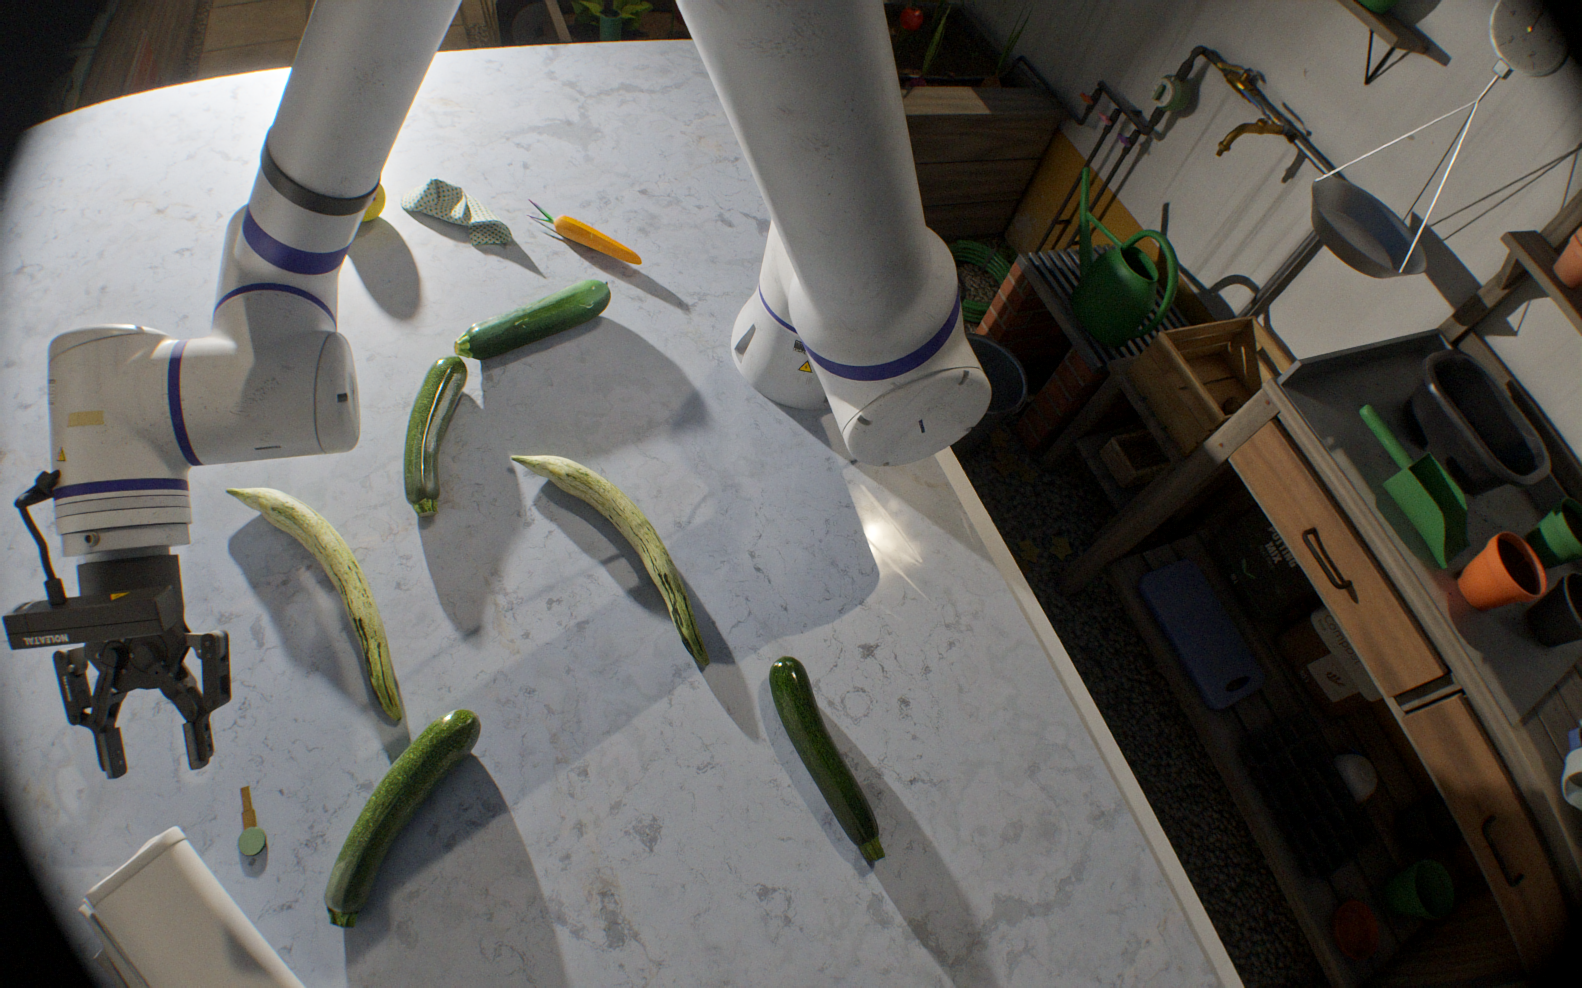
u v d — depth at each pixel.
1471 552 1.224
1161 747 1.855
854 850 0.730
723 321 1.051
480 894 0.638
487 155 1.125
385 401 0.869
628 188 1.152
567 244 1.062
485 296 0.982
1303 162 1.721
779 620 0.838
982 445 2.240
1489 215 1.372
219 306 0.566
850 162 0.487
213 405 0.520
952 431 0.797
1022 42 2.471
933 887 0.728
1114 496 2.026
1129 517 1.748
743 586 0.850
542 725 0.726
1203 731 1.717
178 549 0.723
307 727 0.672
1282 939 1.656
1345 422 1.318
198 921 0.524
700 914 0.671
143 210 0.931
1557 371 1.319
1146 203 2.186
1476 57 1.299
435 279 0.978
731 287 1.089
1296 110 1.701
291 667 0.695
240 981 0.521
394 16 0.450
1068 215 2.483
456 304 0.965
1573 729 1.075
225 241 0.609
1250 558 1.837
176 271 0.894
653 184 1.169
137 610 0.460
